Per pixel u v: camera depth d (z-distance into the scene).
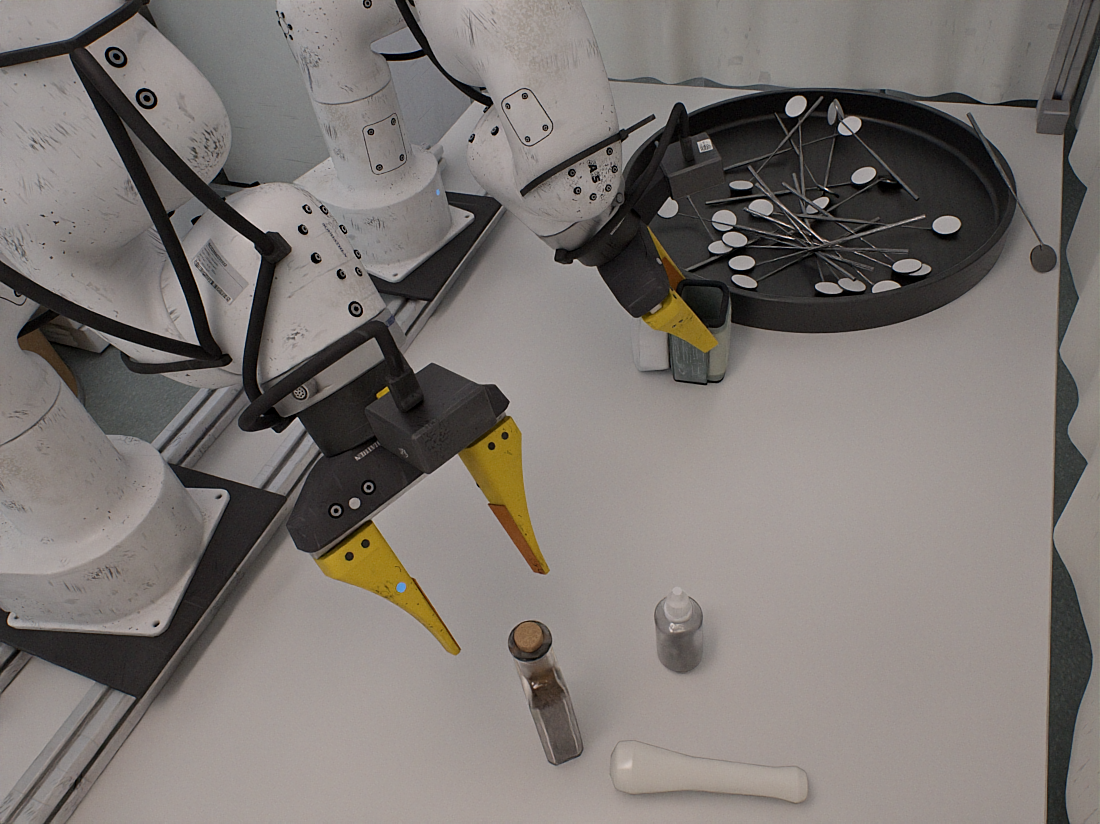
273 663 0.629
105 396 2.024
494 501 0.493
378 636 0.633
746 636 0.596
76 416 0.561
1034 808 0.500
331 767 0.570
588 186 0.553
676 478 0.699
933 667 0.564
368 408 0.388
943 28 0.993
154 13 2.133
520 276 0.911
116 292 0.407
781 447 0.707
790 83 1.111
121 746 0.600
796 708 0.557
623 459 0.719
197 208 2.304
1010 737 0.528
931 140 0.976
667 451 0.719
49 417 0.536
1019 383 0.721
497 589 0.648
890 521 0.645
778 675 0.574
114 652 0.611
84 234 0.381
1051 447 0.673
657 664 0.590
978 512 0.641
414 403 0.378
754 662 0.582
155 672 0.596
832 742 0.540
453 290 0.909
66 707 0.626
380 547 0.443
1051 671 1.298
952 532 0.632
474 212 0.942
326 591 0.667
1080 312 0.699
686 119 0.607
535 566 0.502
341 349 0.356
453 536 0.687
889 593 0.605
